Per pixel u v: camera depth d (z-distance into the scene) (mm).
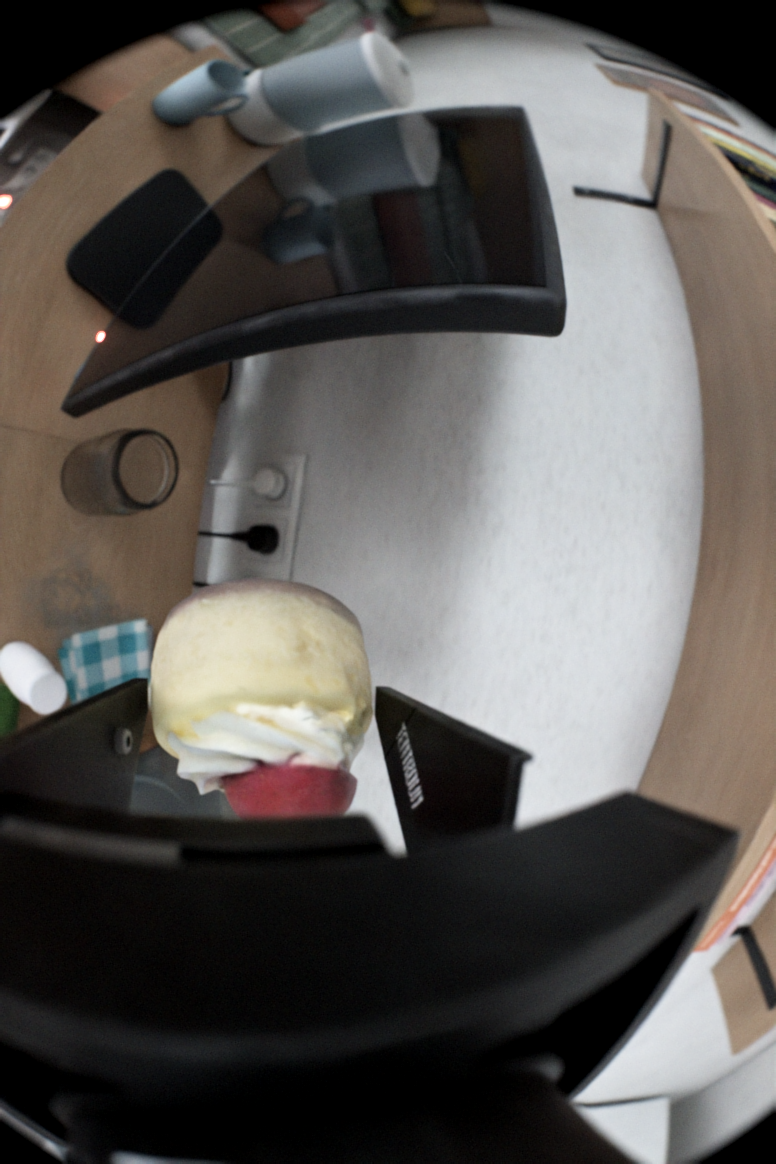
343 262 106
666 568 308
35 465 226
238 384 460
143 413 324
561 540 344
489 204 91
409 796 89
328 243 112
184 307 138
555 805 368
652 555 312
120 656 360
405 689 417
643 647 324
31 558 246
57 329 189
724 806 170
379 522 408
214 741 84
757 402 162
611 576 330
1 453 189
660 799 269
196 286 141
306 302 107
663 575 310
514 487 355
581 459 327
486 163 98
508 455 352
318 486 430
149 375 148
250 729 86
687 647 293
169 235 228
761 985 143
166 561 414
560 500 340
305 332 117
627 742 335
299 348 421
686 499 291
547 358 322
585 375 311
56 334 191
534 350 325
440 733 76
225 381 421
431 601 397
